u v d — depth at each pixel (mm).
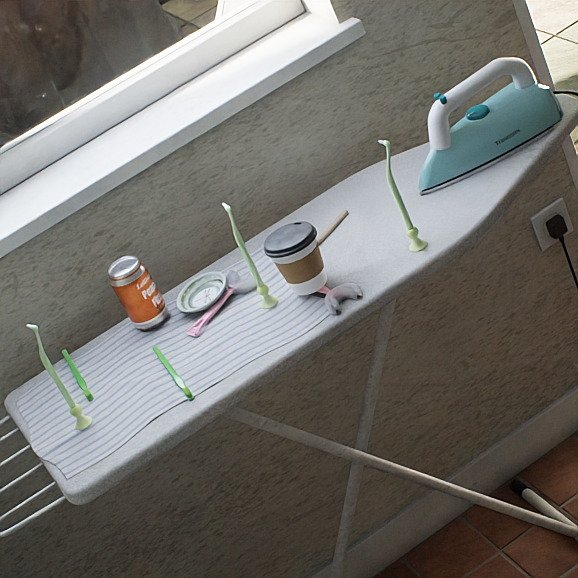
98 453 2208
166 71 2587
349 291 2276
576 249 2995
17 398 2431
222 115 2488
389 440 2945
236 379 2229
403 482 3001
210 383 2243
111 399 2316
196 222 2571
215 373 2263
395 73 2651
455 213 2375
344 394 2852
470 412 3017
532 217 2903
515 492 3060
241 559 2879
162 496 2741
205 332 2369
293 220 2561
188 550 2812
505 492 3092
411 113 2696
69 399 2254
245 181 2587
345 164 2670
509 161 2442
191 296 2455
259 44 2628
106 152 2500
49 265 2472
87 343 2493
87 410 2317
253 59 2583
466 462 3061
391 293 2279
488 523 3036
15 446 2562
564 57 4577
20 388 2453
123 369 2376
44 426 2328
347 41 2548
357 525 2985
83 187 2420
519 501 3054
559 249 2974
